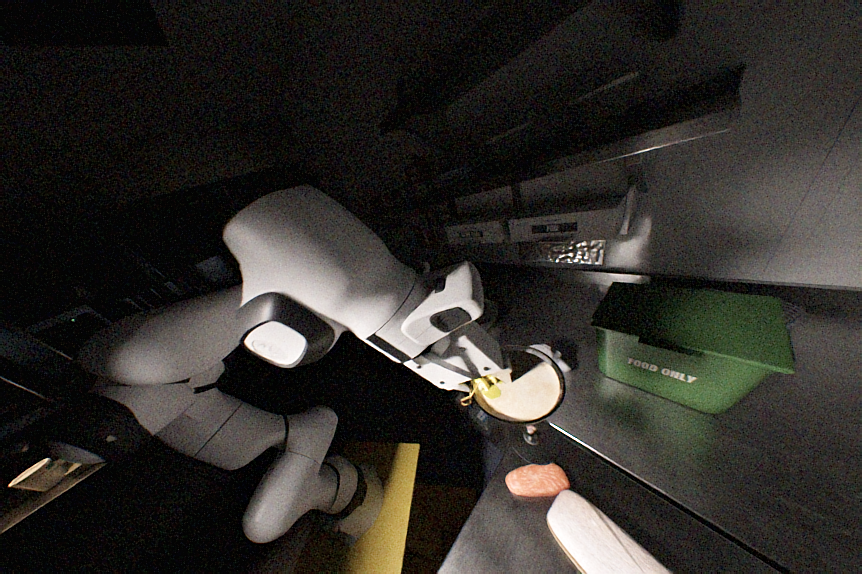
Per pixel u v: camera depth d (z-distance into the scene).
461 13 0.702
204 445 0.425
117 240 3.874
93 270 5.514
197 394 0.373
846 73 0.376
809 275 0.517
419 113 0.822
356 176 1.778
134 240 4.333
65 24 0.855
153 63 1.135
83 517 0.997
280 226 0.130
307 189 0.145
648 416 0.462
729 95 0.408
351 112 1.367
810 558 0.283
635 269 0.761
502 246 1.119
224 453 0.396
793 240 0.504
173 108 1.479
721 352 0.350
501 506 0.417
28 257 2.984
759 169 0.485
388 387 1.914
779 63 0.409
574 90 0.619
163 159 1.684
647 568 0.286
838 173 0.426
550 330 0.750
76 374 0.245
